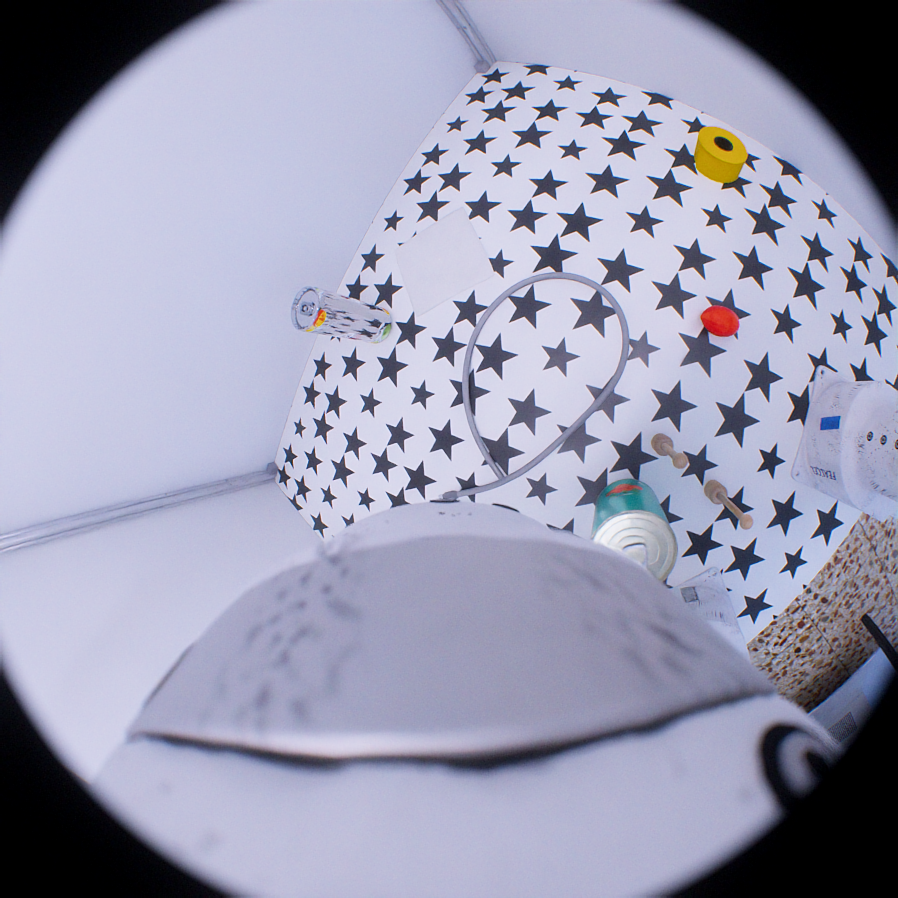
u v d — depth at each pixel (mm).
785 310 197
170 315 272
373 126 286
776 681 752
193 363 339
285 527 533
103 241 150
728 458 255
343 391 480
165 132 124
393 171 368
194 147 161
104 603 226
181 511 418
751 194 180
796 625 731
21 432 145
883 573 448
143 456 337
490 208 332
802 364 197
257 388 460
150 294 235
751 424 238
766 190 167
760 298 210
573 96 242
